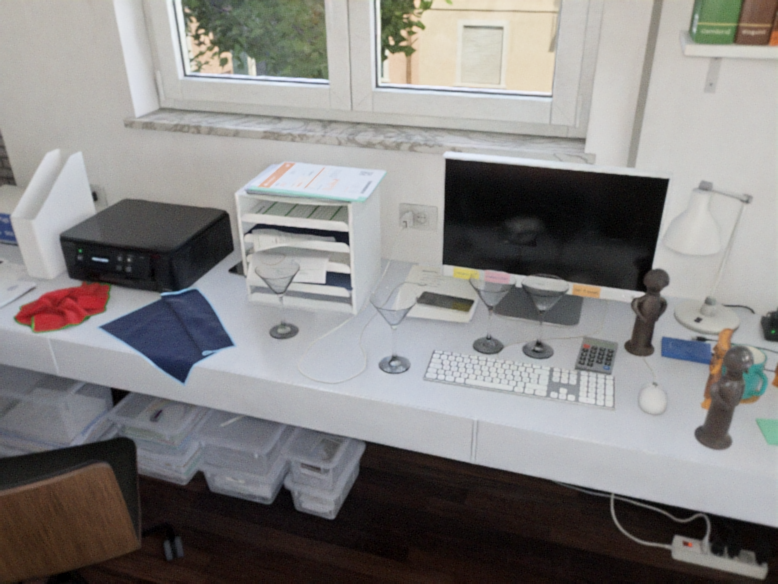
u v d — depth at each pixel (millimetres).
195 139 2138
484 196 1722
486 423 1433
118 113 2183
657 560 2025
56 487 1321
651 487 1378
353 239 1717
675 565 2009
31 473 1736
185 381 1635
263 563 2034
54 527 1384
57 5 2068
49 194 1977
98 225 2017
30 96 2260
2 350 1830
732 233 1693
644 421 1424
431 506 2223
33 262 2013
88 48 2104
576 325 1750
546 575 1984
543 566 2012
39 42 2150
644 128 1710
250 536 2124
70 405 2365
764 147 1646
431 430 1489
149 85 2209
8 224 2243
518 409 1464
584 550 2061
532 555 2047
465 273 1844
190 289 1947
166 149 2190
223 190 2196
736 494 1323
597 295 1747
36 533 1377
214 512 2213
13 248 2230
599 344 1656
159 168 2234
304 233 1807
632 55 1641
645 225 1623
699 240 1464
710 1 1368
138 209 2126
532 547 2073
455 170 1715
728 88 1611
